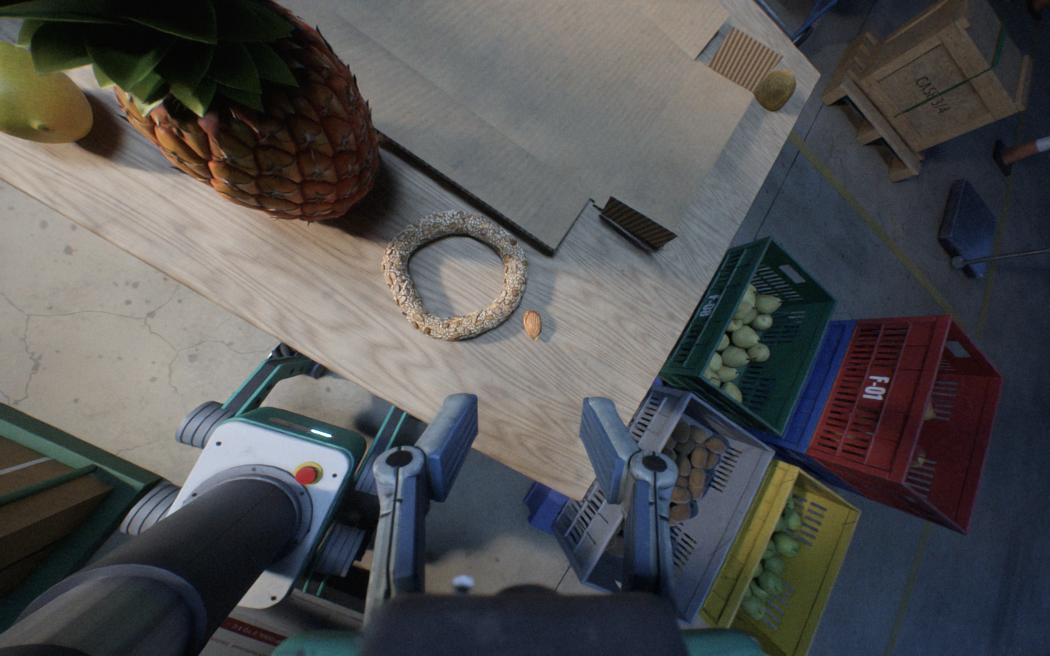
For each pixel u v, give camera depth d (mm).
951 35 1320
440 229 255
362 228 251
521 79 299
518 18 304
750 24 417
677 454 1001
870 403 870
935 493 872
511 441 273
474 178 261
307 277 236
